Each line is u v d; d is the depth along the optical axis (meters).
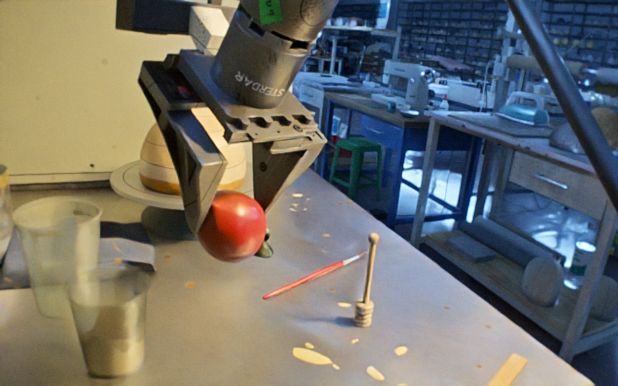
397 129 2.648
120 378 0.390
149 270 0.579
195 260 0.620
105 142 0.823
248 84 0.299
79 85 0.774
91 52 0.765
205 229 0.336
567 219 3.534
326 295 0.568
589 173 1.531
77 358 0.406
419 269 0.657
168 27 0.332
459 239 2.412
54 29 0.729
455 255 2.317
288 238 0.719
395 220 2.761
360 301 0.512
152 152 0.637
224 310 0.515
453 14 14.722
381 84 4.122
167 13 0.328
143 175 0.651
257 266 0.622
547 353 0.481
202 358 0.432
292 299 0.552
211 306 0.519
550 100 6.311
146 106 0.833
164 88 0.311
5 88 0.725
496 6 12.244
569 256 2.836
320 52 11.049
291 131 0.324
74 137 0.798
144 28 0.318
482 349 0.484
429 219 2.875
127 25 0.315
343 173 3.618
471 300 0.584
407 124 2.543
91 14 0.745
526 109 2.268
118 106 0.813
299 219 0.797
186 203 0.339
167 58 0.319
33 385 0.363
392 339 0.492
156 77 0.315
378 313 0.539
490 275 2.118
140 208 0.772
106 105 0.804
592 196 1.521
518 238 2.360
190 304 0.518
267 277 0.597
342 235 0.749
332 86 3.573
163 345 0.443
